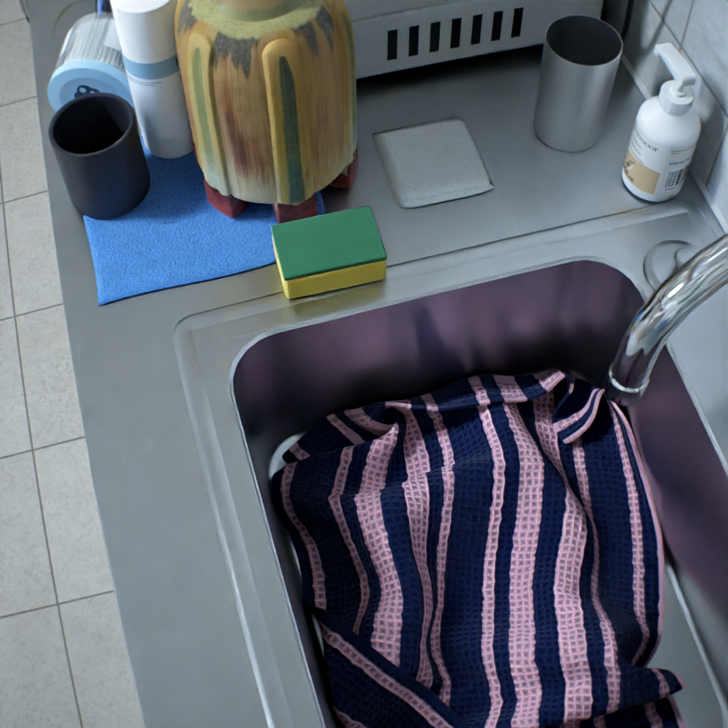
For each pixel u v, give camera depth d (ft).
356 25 3.212
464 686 3.005
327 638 2.923
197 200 3.226
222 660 2.511
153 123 3.167
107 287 3.062
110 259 3.113
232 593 2.599
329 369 3.208
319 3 2.648
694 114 2.997
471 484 3.192
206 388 2.888
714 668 3.010
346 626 2.916
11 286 6.677
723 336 2.962
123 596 2.593
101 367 2.933
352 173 3.200
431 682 2.956
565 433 3.401
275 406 3.263
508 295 3.160
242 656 2.516
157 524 2.694
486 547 3.194
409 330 3.162
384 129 3.377
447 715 2.893
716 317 2.996
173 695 2.464
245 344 2.959
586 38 3.174
